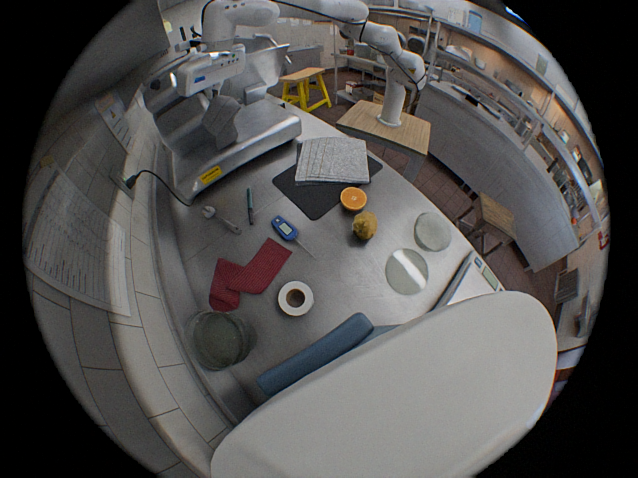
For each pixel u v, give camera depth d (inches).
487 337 2.11
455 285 13.63
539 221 30.35
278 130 21.59
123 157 12.62
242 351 13.30
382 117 28.90
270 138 21.79
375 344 2.90
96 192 7.03
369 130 28.13
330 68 135.41
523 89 34.41
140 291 9.20
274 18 6.97
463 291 12.72
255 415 2.11
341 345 4.69
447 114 48.29
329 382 2.43
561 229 19.63
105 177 8.61
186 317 12.29
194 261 17.60
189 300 14.52
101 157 7.97
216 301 15.35
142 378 4.30
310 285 16.09
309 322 14.54
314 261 17.13
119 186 10.86
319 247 17.76
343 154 22.76
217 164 19.62
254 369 12.50
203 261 17.57
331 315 14.73
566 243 17.36
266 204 20.50
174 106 14.45
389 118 27.89
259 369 12.51
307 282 16.23
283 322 14.61
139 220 13.37
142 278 10.24
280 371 4.36
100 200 7.50
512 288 41.49
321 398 2.23
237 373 12.21
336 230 18.51
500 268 46.45
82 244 4.45
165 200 20.63
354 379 2.38
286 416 2.04
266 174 22.78
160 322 9.50
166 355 7.72
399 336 2.78
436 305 13.79
